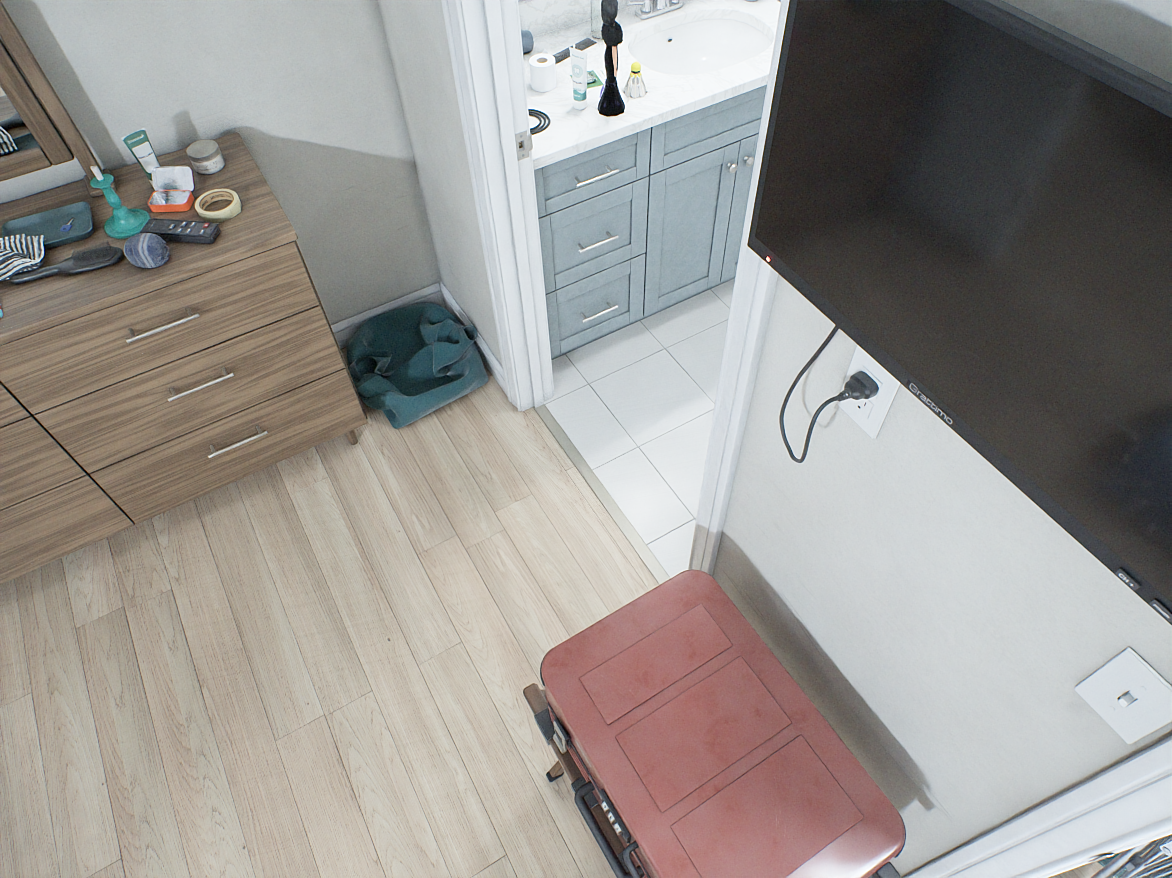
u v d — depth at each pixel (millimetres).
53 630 2172
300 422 2260
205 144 1955
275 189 2266
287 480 2451
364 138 2298
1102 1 552
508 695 2027
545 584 2212
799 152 730
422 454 2496
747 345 1130
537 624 2141
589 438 2516
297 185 2292
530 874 1783
